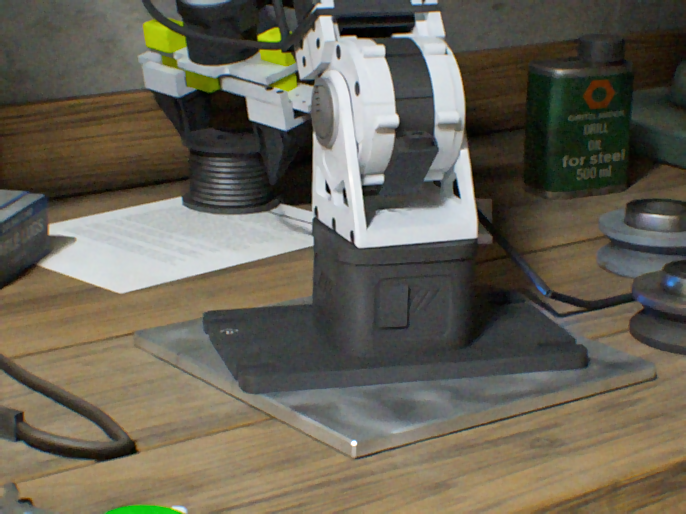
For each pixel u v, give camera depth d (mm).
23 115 1473
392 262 1071
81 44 1559
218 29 1424
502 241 1233
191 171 1486
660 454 1000
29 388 1080
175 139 1567
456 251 1080
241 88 1431
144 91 1542
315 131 1104
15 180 1482
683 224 1327
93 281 1286
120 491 937
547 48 1810
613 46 1534
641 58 1895
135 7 1583
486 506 928
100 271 1310
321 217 1116
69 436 1009
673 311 1157
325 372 1055
